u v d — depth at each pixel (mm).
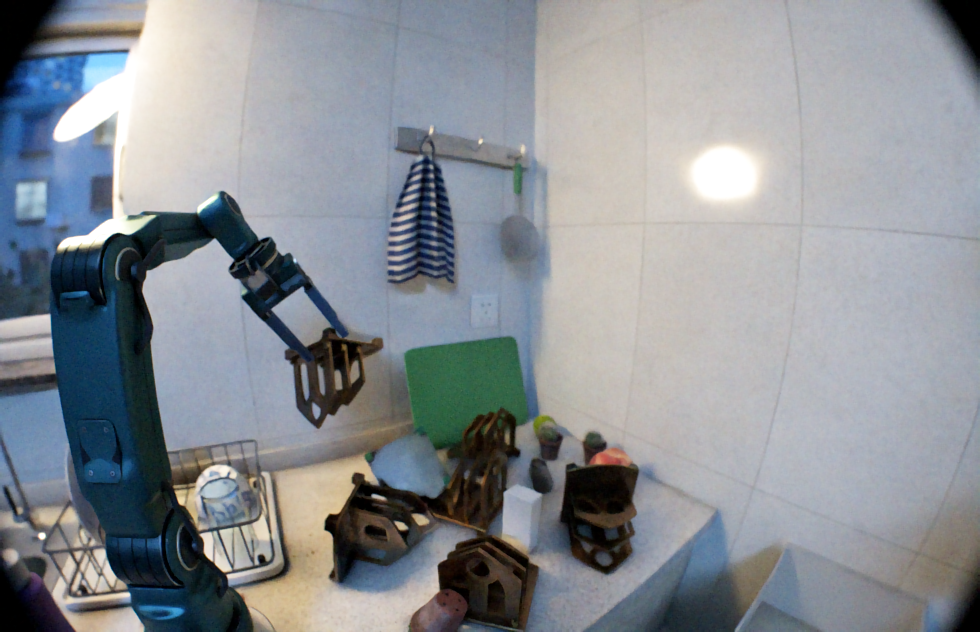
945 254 281
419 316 829
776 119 447
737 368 560
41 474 385
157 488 202
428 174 733
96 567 293
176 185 497
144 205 470
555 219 895
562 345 918
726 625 552
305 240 657
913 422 325
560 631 371
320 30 574
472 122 813
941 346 294
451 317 877
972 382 257
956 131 236
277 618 347
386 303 778
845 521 397
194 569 223
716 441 597
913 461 321
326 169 653
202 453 591
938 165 268
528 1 826
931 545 279
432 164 726
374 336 775
